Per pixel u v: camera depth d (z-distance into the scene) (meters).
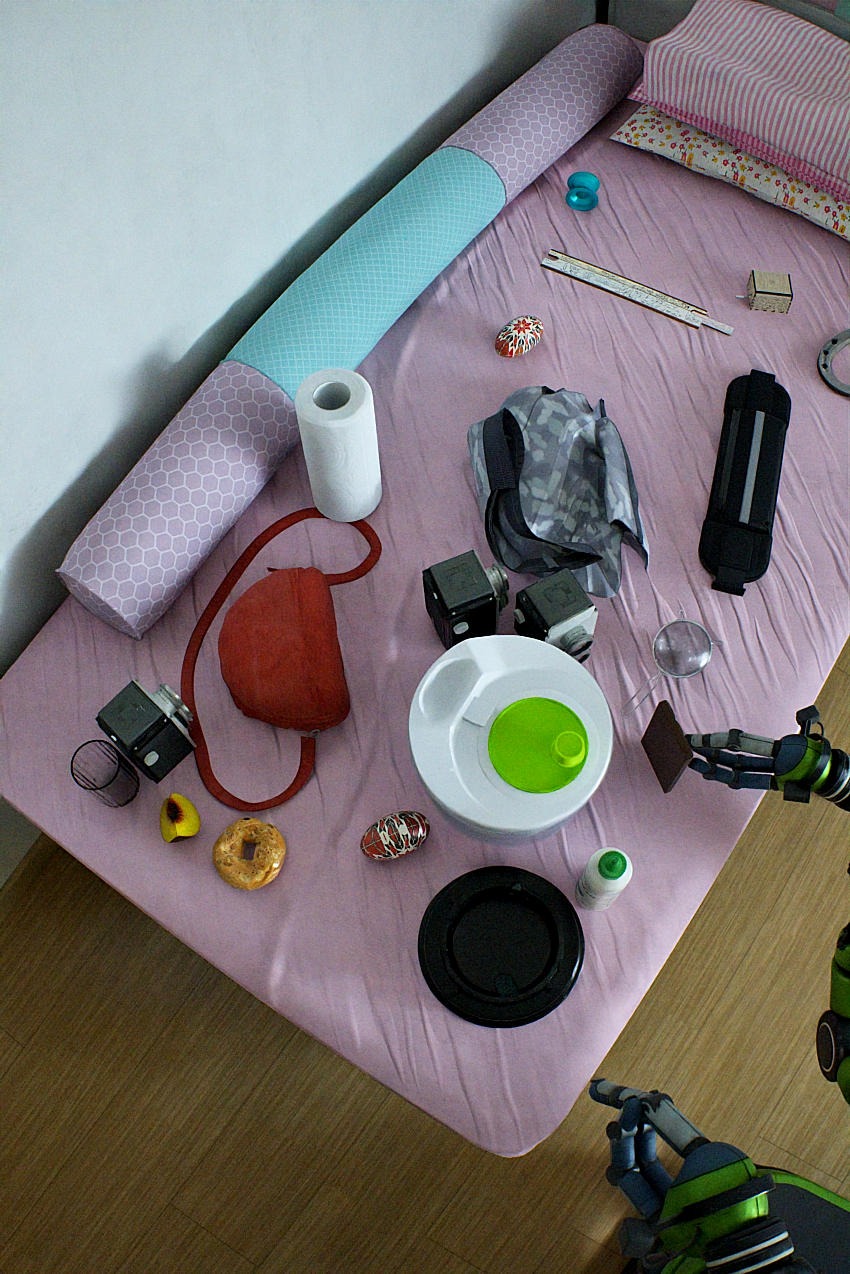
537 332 1.560
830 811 1.847
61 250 1.139
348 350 1.501
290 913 1.278
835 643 1.389
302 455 1.542
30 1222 1.624
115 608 1.332
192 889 1.303
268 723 1.368
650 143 1.713
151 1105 1.711
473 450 1.473
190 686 1.409
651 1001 1.739
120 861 1.322
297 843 1.318
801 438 1.513
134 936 1.833
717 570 1.418
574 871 1.283
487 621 1.368
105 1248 1.605
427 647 1.415
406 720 1.377
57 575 1.392
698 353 1.581
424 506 1.497
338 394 1.341
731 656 1.381
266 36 1.205
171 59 1.094
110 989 1.796
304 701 1.303
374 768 1.355
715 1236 0.599
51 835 1.350
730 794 1.311
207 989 1.790
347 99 1.441
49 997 1.793
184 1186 1.651
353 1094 1.707
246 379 1.429
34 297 1.145
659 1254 0.879
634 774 1.330
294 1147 1.674
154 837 1.332
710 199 1.715
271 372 1.440
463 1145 1.662
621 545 1.457
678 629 1.380
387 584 1.453
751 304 1.600
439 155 1.606
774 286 1.579
